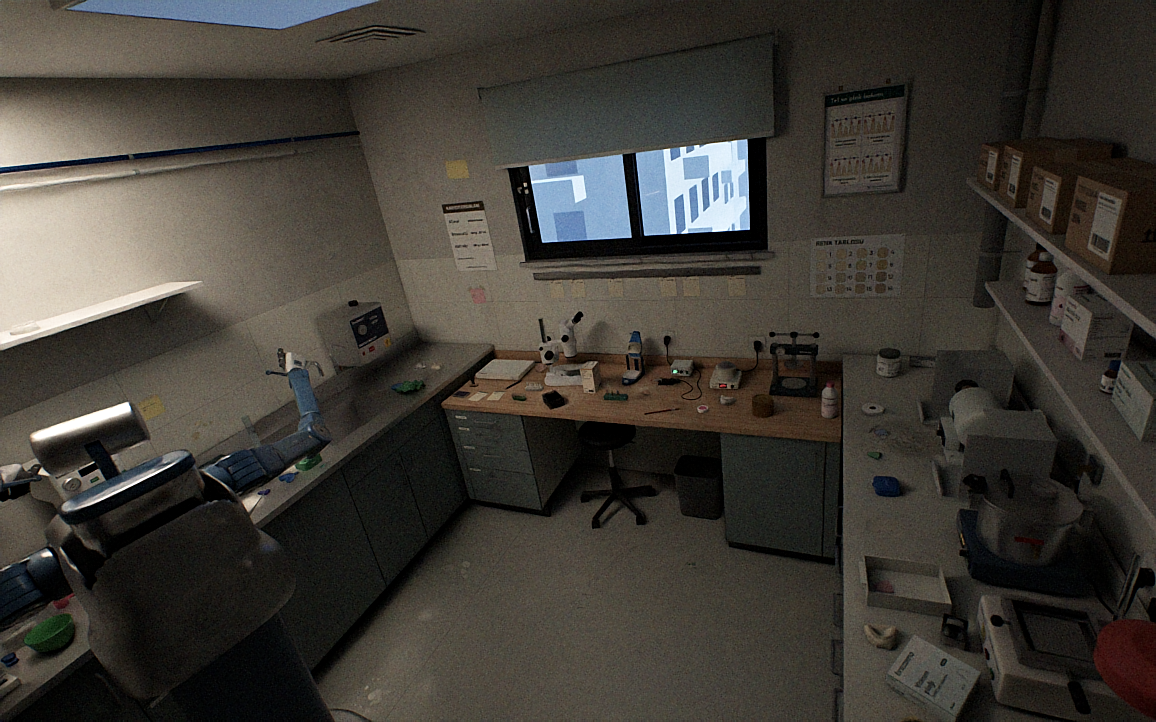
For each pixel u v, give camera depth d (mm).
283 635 1561
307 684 1638
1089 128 1646
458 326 3719
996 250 2217
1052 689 1113
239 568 1378
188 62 2153
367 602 2745
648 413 2733
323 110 3135
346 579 2620
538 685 2350
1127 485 920
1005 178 1657
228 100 2648
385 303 3616
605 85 2647
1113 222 1004
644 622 2566
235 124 2682
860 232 2555
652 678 2307
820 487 2494
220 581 1344
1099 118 1584
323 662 2594
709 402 2756
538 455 3200
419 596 2909
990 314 2496
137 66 2087
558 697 2288
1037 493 1402
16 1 1241
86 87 2149
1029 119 2161
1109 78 1533
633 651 2435
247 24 1587
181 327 2490
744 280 2849
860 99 2333
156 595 1243
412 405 2973
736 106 2473
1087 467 1521
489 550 3156
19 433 2004
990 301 2303
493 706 2292
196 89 2515
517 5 2034
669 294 3039
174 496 1305
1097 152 1437
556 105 2776
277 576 1459
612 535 3128
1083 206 1117
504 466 3221
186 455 1336
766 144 2549
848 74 2320
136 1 1250
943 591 1442
